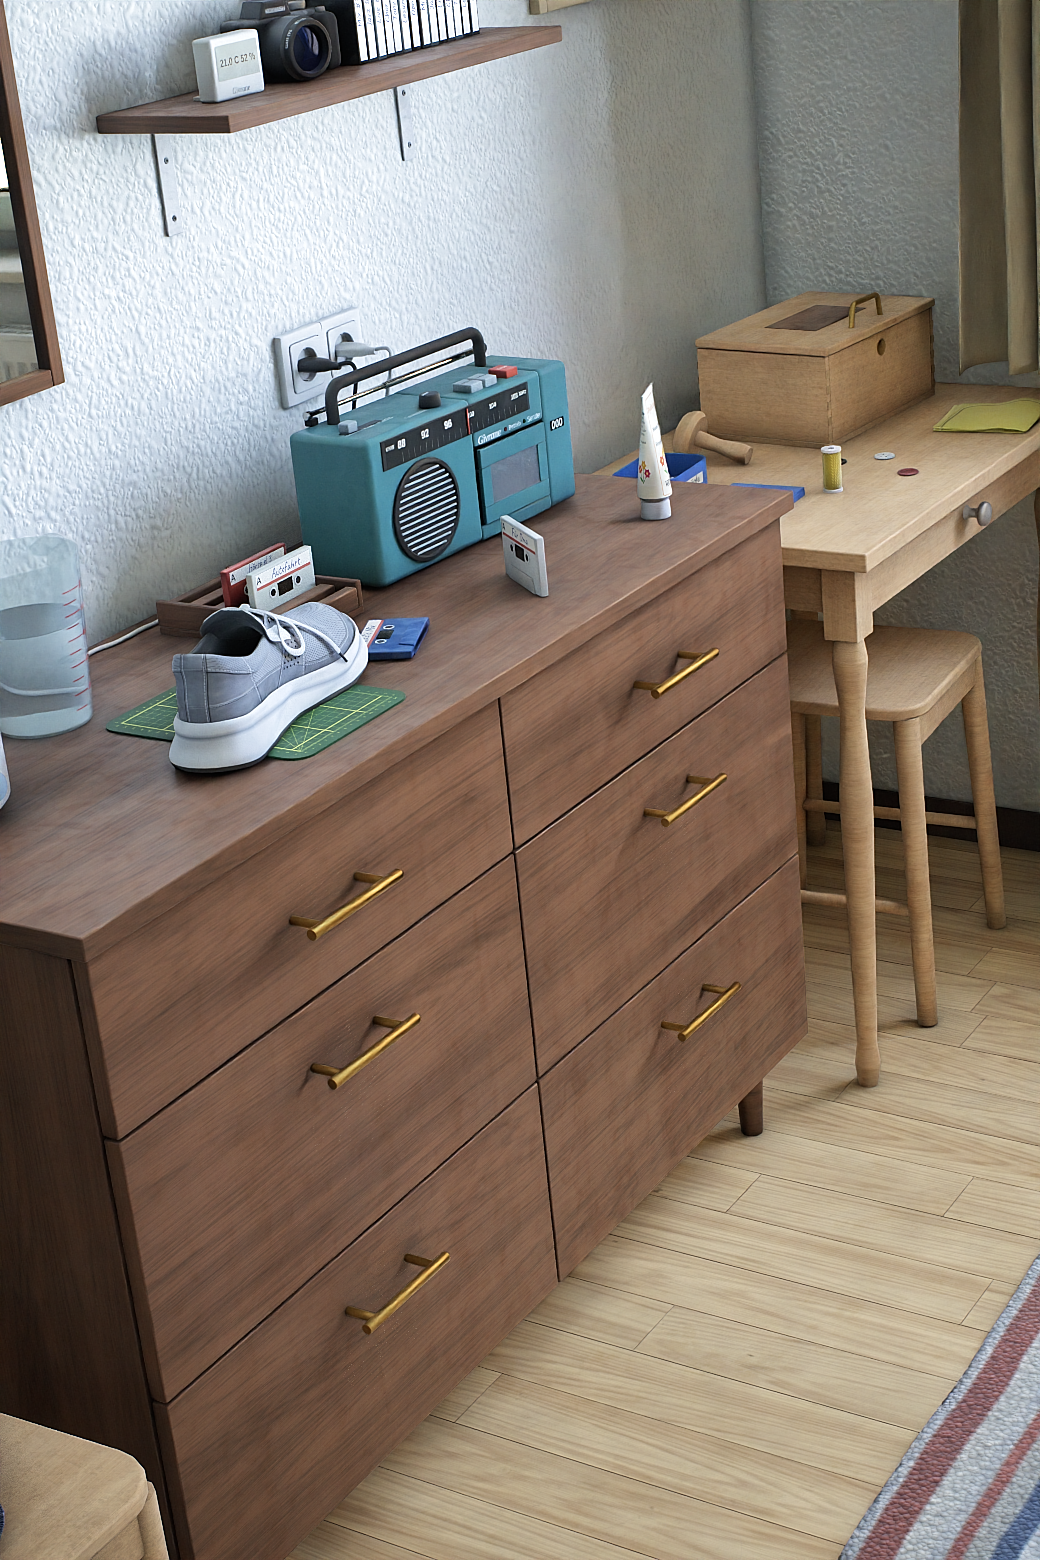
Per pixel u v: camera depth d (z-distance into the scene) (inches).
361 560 104.54
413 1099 94.00
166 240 103.21
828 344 130.11
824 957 142.19
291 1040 86.92
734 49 141.40
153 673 97.97
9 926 77.78
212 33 103.88
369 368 106.31
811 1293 112.17
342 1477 93.33
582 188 129.78
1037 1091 126.51
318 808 85.64
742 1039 117.24
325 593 101.97
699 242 140.95
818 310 137.54
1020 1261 112.97
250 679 87.87
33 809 86.13
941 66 137.66
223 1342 85.90
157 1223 81.96
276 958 85.55
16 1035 80.39
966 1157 121.42
